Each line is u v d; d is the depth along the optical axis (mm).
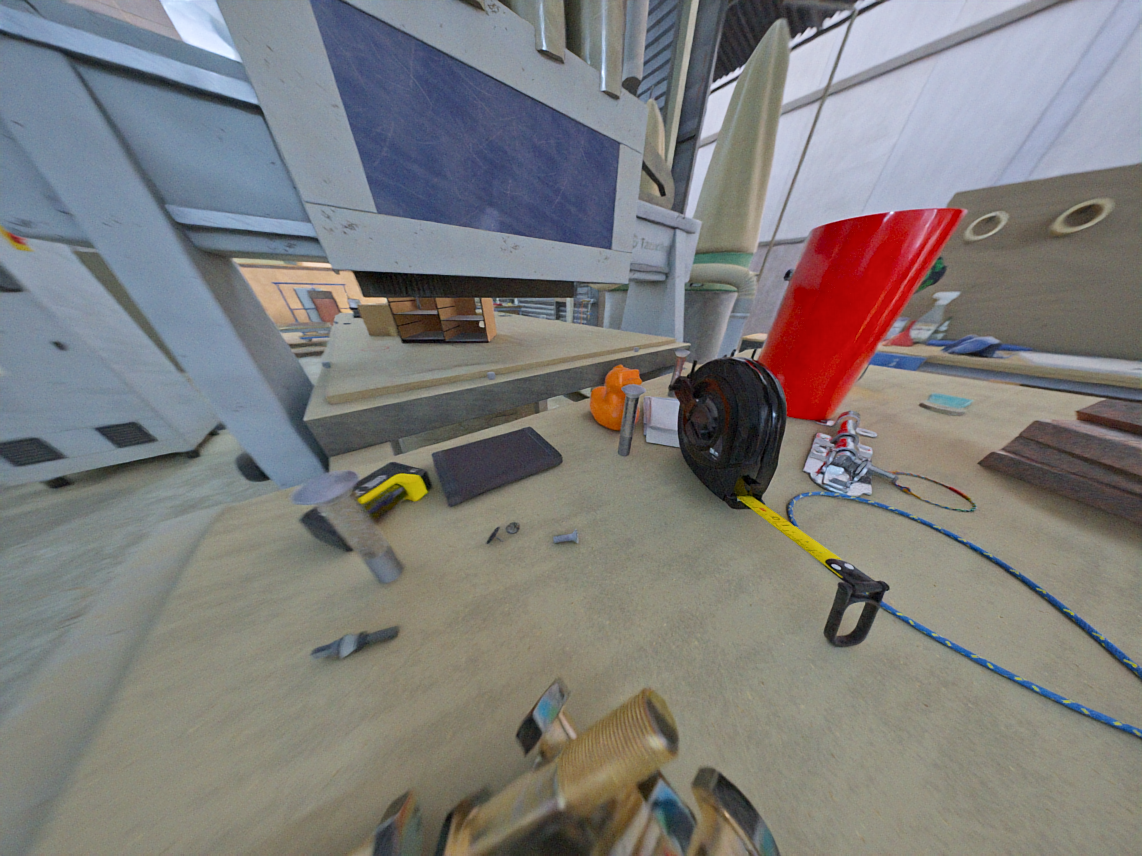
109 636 158
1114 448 232
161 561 202
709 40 1902
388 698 123
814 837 93
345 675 131
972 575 183
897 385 576
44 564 1089
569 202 572
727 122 1434
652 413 375
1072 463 257
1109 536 215
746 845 71
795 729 116
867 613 140
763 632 150
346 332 1151
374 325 1045
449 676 131
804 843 92
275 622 151
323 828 93
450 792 101
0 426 1277
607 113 477
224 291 439
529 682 129
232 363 421
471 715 119
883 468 295
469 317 1003
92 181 323
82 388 1368
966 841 93
